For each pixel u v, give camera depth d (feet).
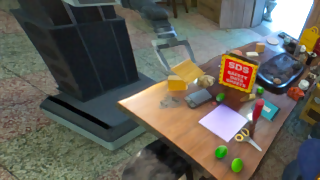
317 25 9.660
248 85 4.435
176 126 3.473
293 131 6.929
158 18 2.722
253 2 10.794
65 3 3.714
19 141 4.732
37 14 3.748
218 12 10.519
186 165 3.699
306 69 6.356
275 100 4.711
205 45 8.987
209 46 9.029
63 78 4.563
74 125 4.724
